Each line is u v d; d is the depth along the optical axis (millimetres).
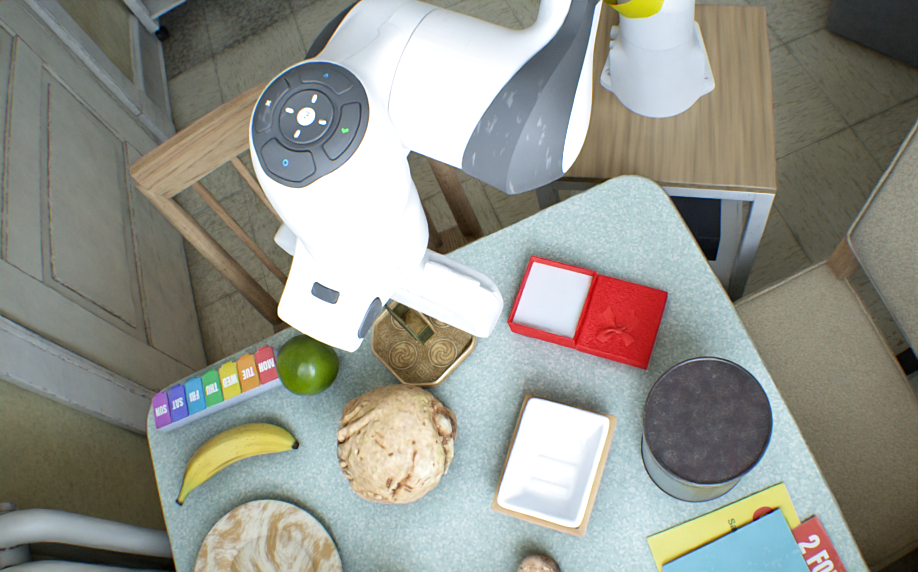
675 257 783
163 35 2275
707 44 1111
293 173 367
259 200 1913
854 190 1529
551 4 407
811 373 950
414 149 453
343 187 374
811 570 625
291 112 368
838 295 983
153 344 1508
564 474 702
